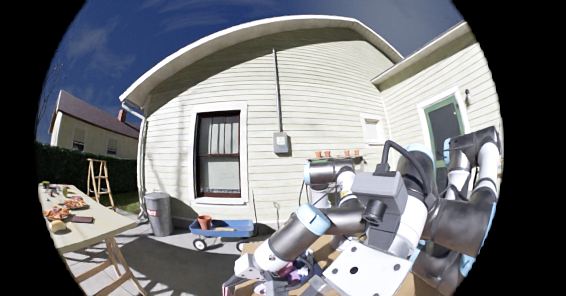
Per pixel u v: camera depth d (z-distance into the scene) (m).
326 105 2.400
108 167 2.418
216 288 0.711
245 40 2.510
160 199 1.509
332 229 0.223
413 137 1.769
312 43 2.670
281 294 0.125
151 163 1.983
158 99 2.167
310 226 0.171
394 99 2.188
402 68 1.651
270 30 2.483
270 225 2.008
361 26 2.691
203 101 2.228
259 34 2.492
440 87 0.845
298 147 2.237
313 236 0.169
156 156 2.015
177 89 2.234
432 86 1.036
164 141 2.075
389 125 2.483
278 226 2.014
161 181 1.960
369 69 2.745
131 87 1.668
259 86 2.348
